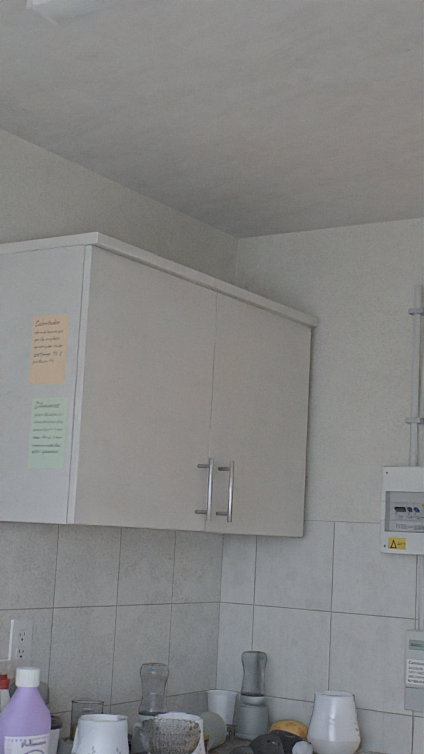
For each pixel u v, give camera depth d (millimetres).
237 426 2939
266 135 2630
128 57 2237
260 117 2519
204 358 2820
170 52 2204
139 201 3124
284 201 3134
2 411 2537
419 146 2650
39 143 2764
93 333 2461
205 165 2864
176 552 3220
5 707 2185
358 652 3141
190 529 2747
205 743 2666
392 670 3081
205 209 3250
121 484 2527
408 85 2303
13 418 2517
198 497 2780
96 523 2450
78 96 2451
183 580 3244
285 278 3435
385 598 3120
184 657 3237
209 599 3353
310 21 2042
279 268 3451
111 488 2497
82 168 2924
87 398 2437
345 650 3163
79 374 2434
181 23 2076
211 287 2836
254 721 3111
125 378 2551
